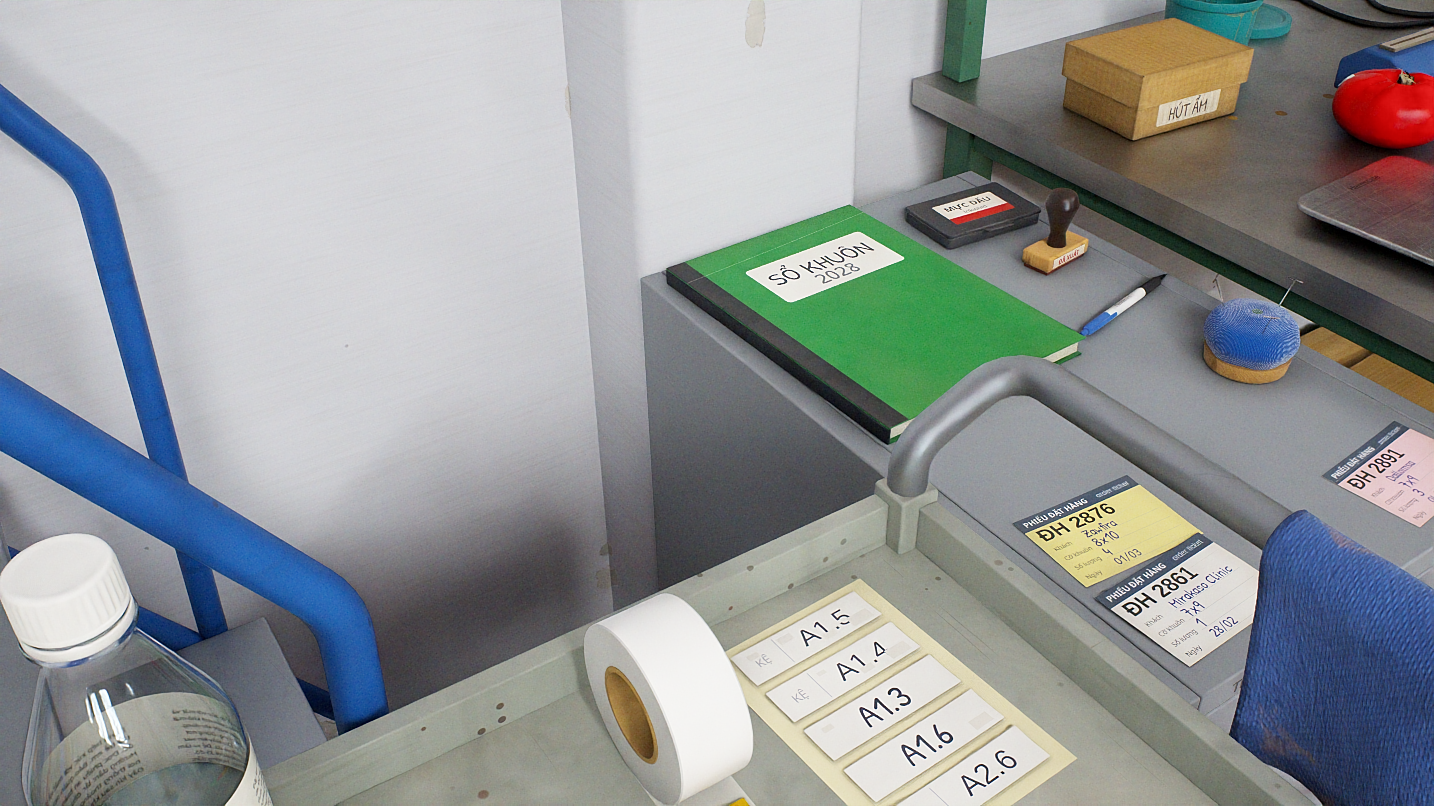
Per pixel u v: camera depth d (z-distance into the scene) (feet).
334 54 3.432
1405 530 2.866
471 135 3.774
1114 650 1.970
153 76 3.204
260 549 1.674
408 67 3.565
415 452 4.216
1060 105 4.371
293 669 4.371
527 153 3.908
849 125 4.042
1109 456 3.104
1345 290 3.391
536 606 4.875
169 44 3.188
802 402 3.306
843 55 3.892
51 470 1.461
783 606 2.190
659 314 3.811
